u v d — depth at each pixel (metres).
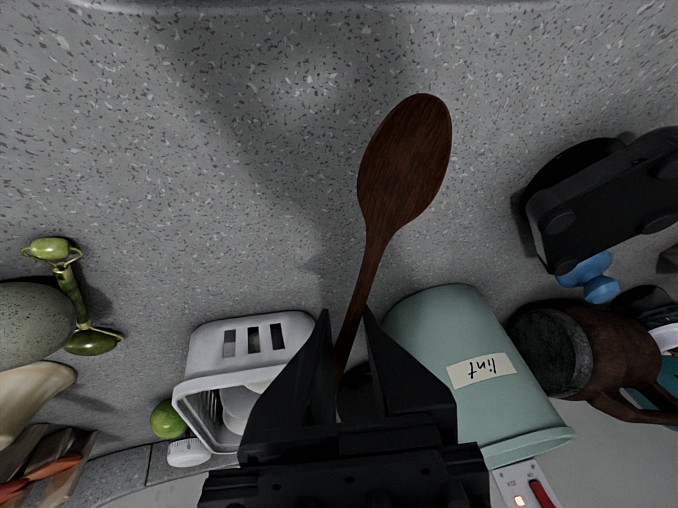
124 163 0.210
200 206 0.247
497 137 0.258
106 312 0.309
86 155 0.201
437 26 0.191
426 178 0.162
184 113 0.197
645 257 0.465
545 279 0.447
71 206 0.224
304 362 0.138
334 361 0.179
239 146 0.219
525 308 0.501
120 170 0.213
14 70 0.169
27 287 0.241
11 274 0.255
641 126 0.282
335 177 0.253
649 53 0.236
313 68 0.194
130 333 0.340
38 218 0.225
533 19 0.199
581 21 0.207
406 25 0.187
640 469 0.627
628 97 0.257
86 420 0.465
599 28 0.214
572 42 0.215
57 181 0.209
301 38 0.181
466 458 0.095
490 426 0.291
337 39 0.185
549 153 0.282
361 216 0.289
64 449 0.455
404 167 0.165
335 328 0.422
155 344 0.364
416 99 0.142
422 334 0.367
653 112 0.274
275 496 0.093
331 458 0.106
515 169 0.287
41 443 0.462
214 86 0.190
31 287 0.242
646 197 0.272
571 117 0.259
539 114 0.250
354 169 0.252
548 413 0.305
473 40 0.201
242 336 0.338
